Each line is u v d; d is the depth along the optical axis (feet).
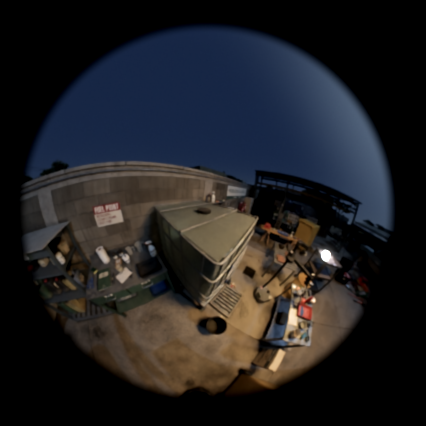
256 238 10.246
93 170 1.234
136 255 2.883
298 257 5.859
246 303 3.061
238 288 4.166
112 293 0.956
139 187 3.047
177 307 2.761
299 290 1.532
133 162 2.432
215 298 3.443
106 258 1.807
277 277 4.407
